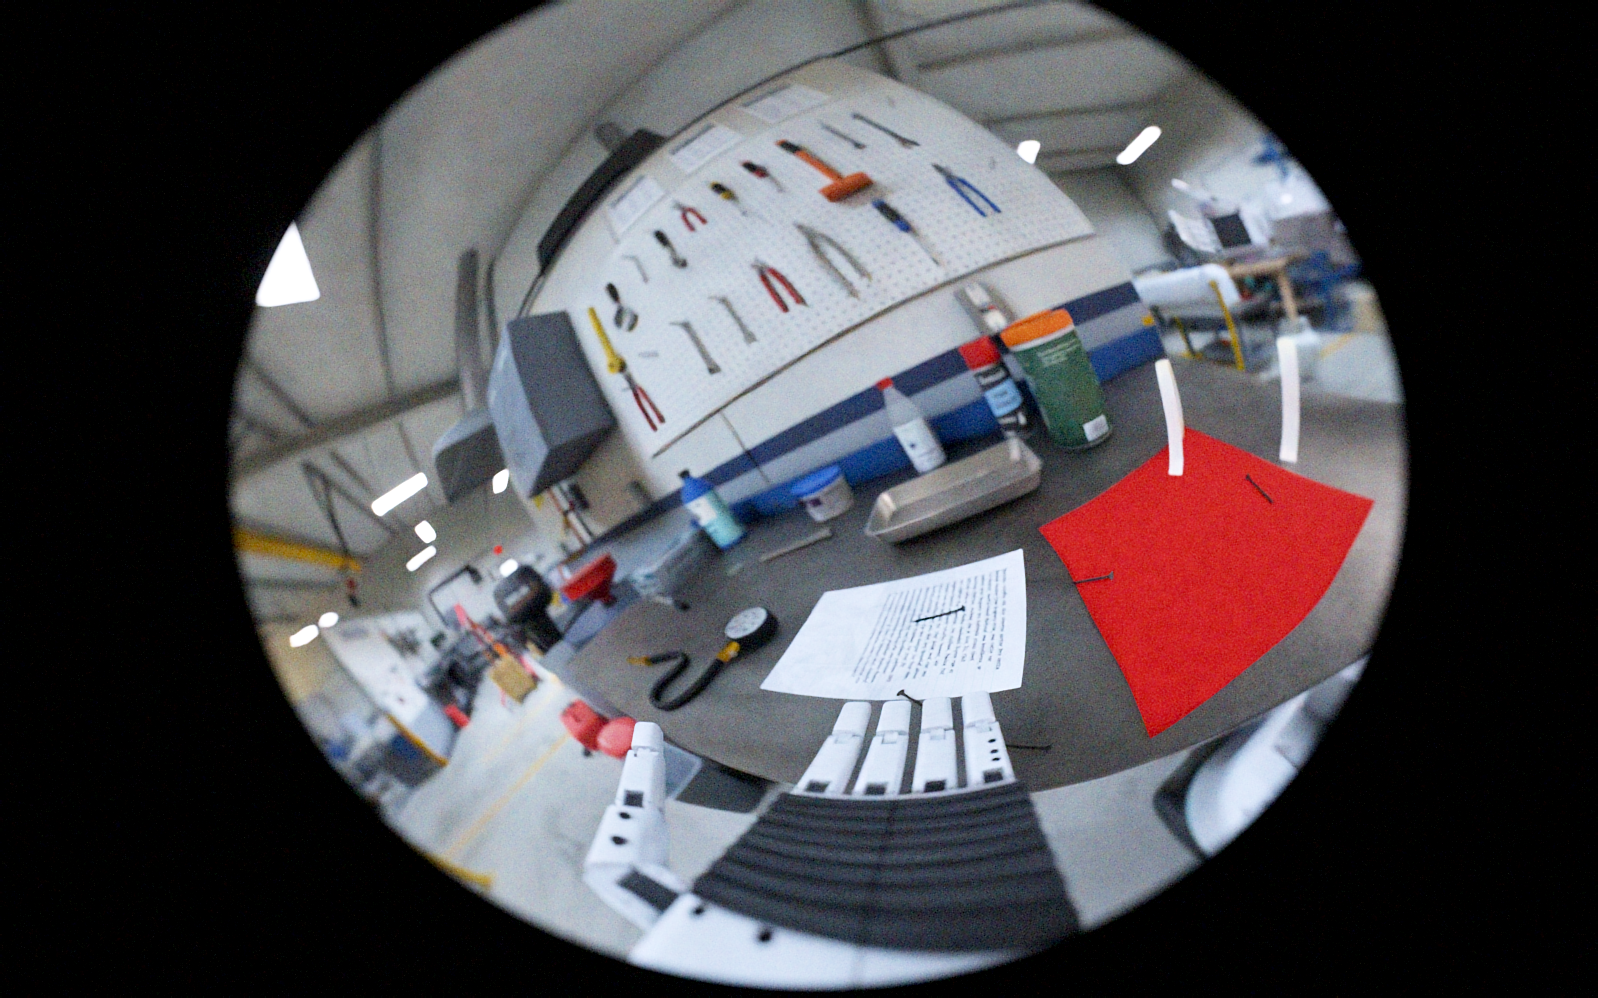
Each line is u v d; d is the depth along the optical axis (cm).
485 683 218.2
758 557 65.5
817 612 36.6
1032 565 24.8
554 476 102.9
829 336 67.3
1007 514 34.9
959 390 64.3
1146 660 7.7
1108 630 12.6
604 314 83.7
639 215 64.7
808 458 82.8
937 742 8.1
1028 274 47.2
